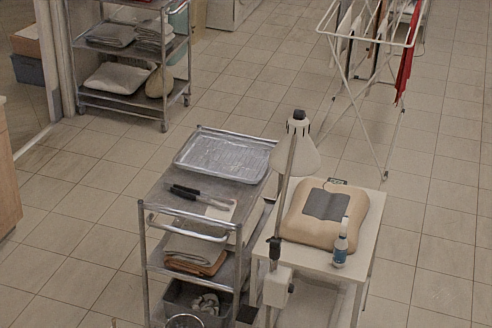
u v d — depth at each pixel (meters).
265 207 3.141
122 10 5.142
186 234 2.512
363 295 3.083
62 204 3.944
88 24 4.768
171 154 4.443
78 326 3.164
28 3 6.634
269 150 2.924
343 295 3.054
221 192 2.683
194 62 5.654
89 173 4.221
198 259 2.705
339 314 2.977
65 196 4.010
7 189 3.489
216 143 2.988
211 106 5.020
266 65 5.661
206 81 5.365
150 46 4.462
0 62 5.500
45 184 4.104
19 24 6.182
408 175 4.346
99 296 3.331
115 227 3.785
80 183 4.127
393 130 4.825
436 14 6.824
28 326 3.153
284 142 2.102
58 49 4.490
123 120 4.793
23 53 5.061
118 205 3.956
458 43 6.213
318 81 5.444
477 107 5.170
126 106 4.968
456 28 6.523
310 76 5.516
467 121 4.978
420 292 3.447
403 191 4.193
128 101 4.623
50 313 3.226
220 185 2.723
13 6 6.549
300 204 2.733
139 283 3.418
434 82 5.509
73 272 3.467
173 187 2.661
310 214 2.677
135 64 5.115
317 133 4.711
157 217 3.875
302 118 2.061
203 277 2.729
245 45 5.994
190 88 4.923
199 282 2.707
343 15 4.514
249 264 2.783
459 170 4.419
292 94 5.235
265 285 2.192
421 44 6.163
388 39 6.234
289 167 2.081
